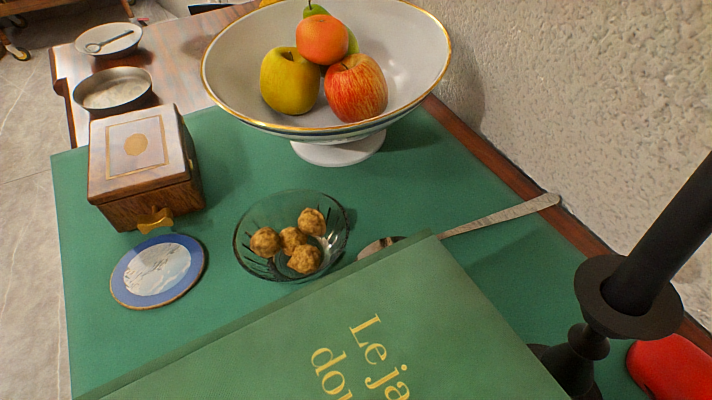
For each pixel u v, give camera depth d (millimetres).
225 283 470
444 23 617
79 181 584
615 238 487
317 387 181
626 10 380
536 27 472
